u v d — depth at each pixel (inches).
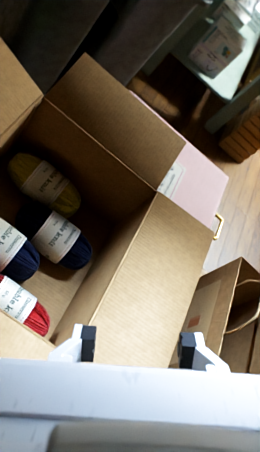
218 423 8.22
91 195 34.98
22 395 8.46
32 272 28.69
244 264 29.84
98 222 35.96
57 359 9.88
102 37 60.91
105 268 29.53
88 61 32.17
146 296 27.16
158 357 25.57
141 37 60.21
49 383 8.79
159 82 102.98
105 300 25.62
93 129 31.04
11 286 26.62
